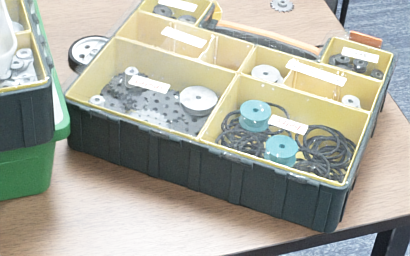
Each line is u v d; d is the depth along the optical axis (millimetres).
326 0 2097
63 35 1396
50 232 1079
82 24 1425
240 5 1529
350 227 1160
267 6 1538
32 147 1047
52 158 1087
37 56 976
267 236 1128
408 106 2558
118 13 1463
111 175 1171
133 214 1123
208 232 1119
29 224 1083
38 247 1057
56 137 1031
